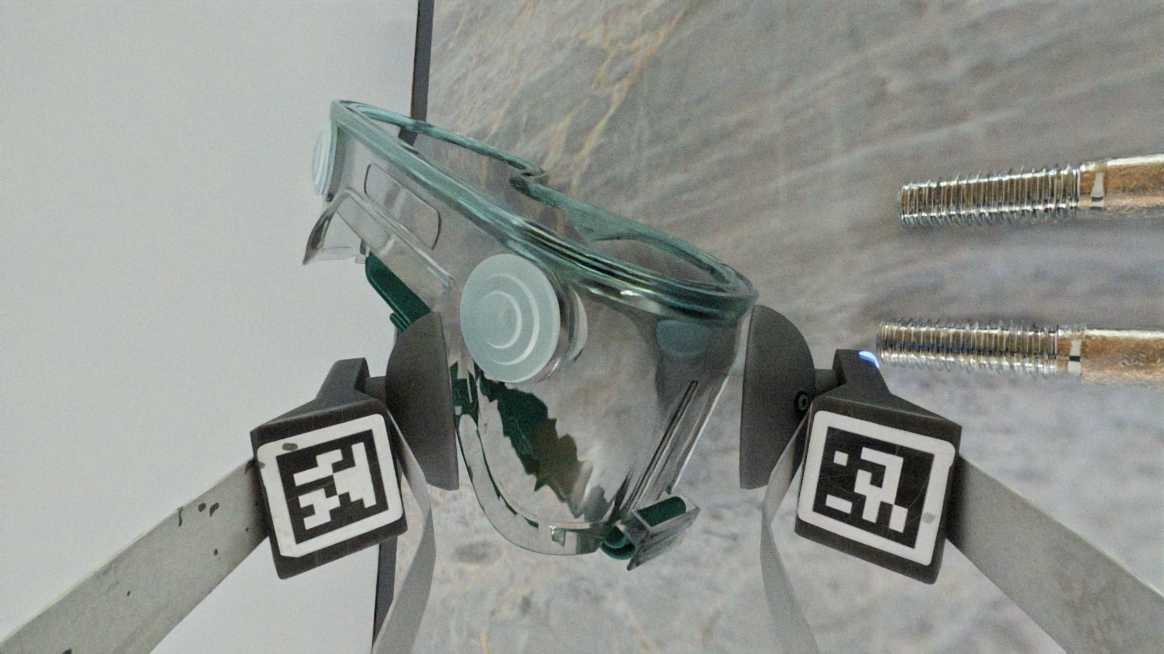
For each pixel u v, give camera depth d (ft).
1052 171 0.336
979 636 0.365
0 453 0.574
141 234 0.673
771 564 0.191
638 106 0.614
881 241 0.430
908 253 0.417
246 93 0.771
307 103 0.837
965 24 0.407
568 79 0.698
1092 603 0.171
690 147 0.561
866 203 0.441
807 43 0.488
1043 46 0.374
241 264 0.757
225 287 0.741
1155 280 0.326
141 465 0.664
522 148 0.747
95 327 0.637
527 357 0.333
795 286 0.473
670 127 0.581
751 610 0.470
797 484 0.455
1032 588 0.195
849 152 0.454
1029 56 0.379
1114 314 0.337
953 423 0.230
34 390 0.596
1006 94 0.385
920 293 0.408
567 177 0.681
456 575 0.749
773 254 0.489
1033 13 0.380
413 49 0.988
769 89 0.508
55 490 0.605
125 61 0.668
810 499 0.271
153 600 0.193
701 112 0.557
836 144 0.462
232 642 0.730
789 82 0.496
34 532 0.591
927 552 0.238
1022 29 0.383
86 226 0.634
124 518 0.650
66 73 0.626
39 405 0.598
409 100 0.977
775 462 0.328
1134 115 0.340
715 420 0.511
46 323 0.605
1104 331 0.311
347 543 0.269
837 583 0.426
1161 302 0.324
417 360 0.335
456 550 0.755
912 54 0.429
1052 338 0.327
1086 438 0.339
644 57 0.616
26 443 0.589
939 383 0.394
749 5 0.532
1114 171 0.313
